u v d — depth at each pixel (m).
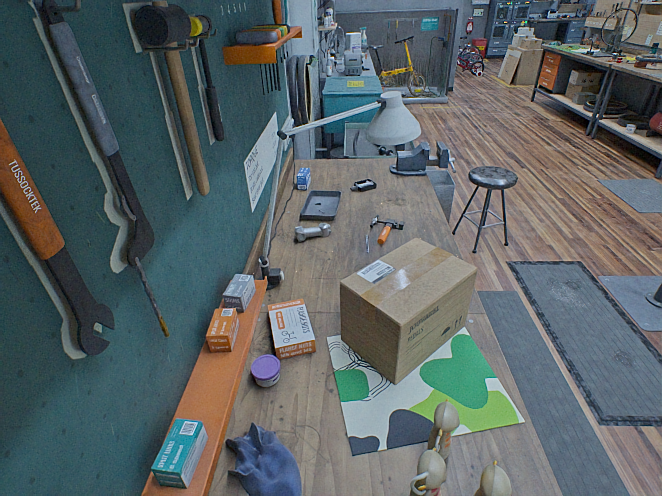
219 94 0.922
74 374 0.436
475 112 6.022
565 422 1.723
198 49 0.796
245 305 0.896
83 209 0.452
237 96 1.069
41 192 0.391
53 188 0.406
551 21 9.751
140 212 0.543
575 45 5.812
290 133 0.983
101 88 0.485
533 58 7.309
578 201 3.467
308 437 0.786
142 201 0.580
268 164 1.467
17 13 0.363
